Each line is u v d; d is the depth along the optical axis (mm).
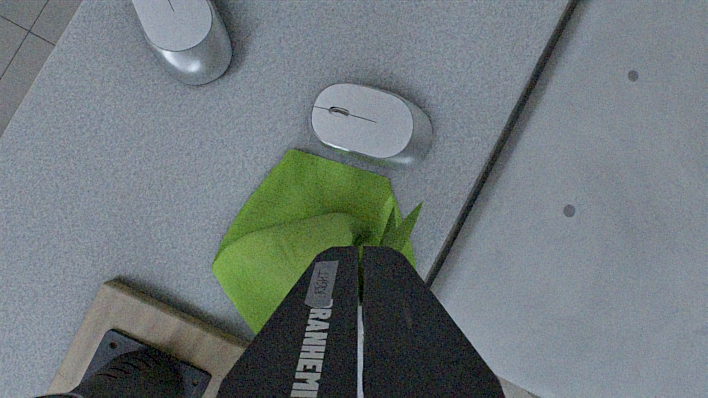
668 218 391
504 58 347
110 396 232
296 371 96
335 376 95
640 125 390
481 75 344
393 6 338
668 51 394
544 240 378
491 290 373
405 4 339
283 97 328
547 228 379
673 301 391
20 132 307
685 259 393
